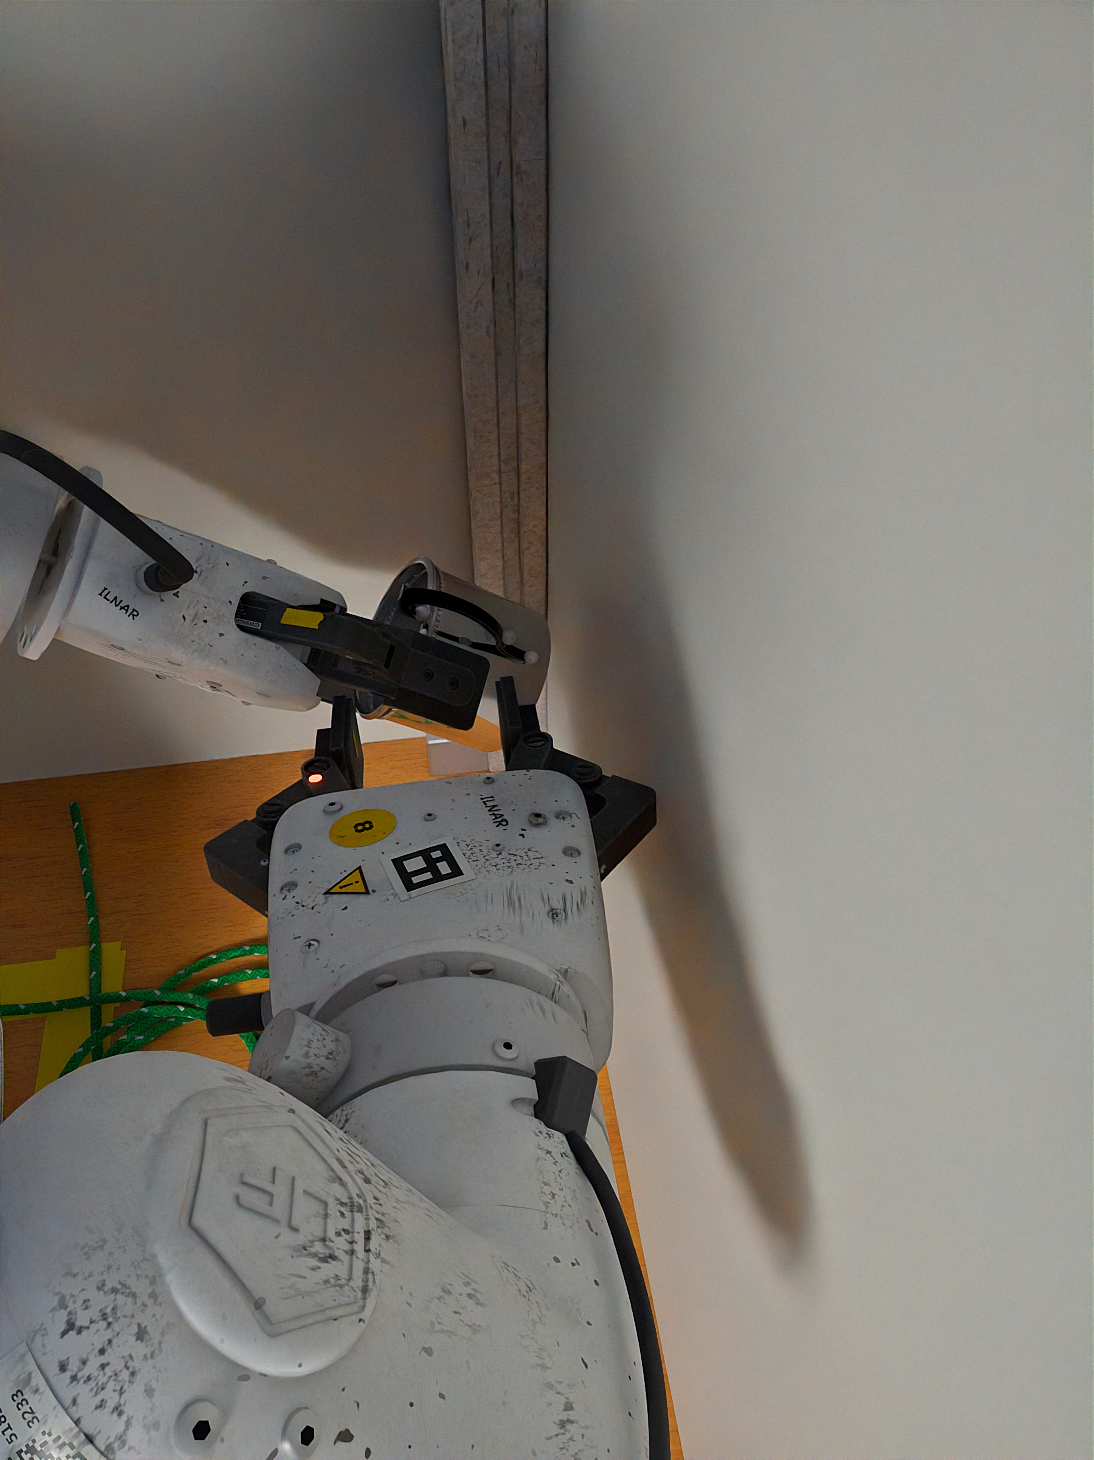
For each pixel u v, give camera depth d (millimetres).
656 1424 196
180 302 549
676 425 314
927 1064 190
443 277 559
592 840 348
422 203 531
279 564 671
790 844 252
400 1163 230
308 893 326
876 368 180
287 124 498
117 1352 136
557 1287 212
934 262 158
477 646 484
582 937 306
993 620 152
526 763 390
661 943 423
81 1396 134
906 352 169
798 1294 287
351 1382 155
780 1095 283
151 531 355
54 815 752
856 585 198
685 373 298
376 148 511
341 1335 155
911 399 169
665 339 316
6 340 549
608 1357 207
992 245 142
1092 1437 150
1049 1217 155
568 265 465
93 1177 147
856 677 203
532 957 290
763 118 219
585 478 482
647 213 321
